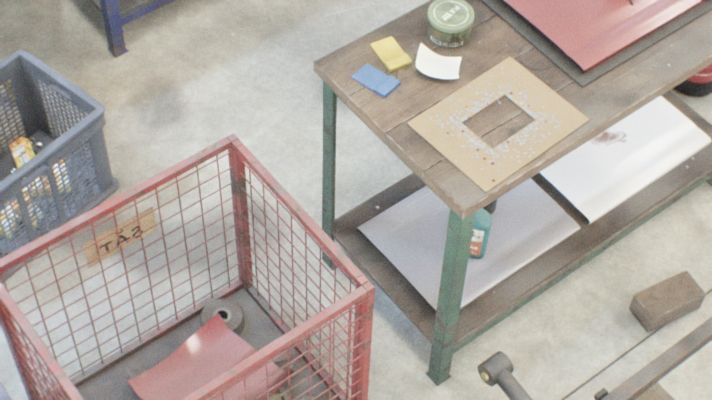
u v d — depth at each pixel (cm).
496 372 324.4
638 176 383.9
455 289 321.0
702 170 388.9
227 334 345.4
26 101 397.6
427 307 354.1
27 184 359.9
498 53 321.3
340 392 313.8
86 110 376.7
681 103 406.2
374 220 370.1
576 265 368.0
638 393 325.4
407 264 360.1
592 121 307.9
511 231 368.8
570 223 371.9
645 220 381.0
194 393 266.6
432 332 349.0
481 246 356.9
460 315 352.8
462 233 301.4
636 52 322.4
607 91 314.4
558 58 320.1
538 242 367.1
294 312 337.8
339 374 330.7
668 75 318.6
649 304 369.1
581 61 317.0
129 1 426.8
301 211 297.7
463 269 315.9
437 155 299.4
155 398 331.6
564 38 321.5
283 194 300.7
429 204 374.2
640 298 370.3
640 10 329.5
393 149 303.9
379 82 313.1
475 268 360.4
